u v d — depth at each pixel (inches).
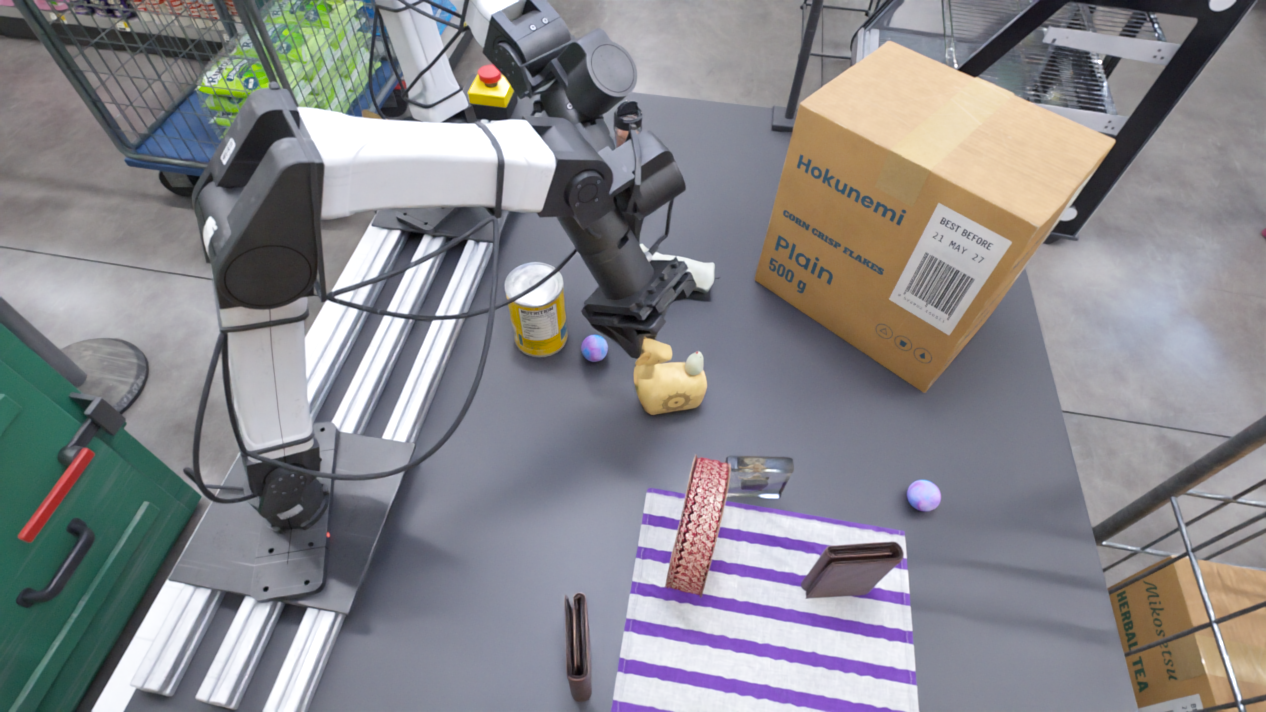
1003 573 29.59
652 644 27.53
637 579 29.09
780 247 36.40
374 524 28.89
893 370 35.70
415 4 32.14
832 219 32.59
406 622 27.90
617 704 26.21
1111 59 84.62
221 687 25.26
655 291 26.09
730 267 40.24
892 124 29.31
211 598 27.51
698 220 42.61
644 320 26.33
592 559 29.61
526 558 29.58
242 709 25.89
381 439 31.33
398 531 30.20
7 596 44.91
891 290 32.58
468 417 33.77
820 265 34.97
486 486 31.57
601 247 25.19
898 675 27.01
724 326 37.55
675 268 26.78
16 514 44.65
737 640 27.69
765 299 38.79
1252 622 34.98
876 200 30.17
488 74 46.40
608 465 32.34
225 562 27.81
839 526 30.69
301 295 19.09
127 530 53.88
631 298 26.19
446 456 32.46
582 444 32.98
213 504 29.29
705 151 46.76
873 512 31.17
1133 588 39.53
